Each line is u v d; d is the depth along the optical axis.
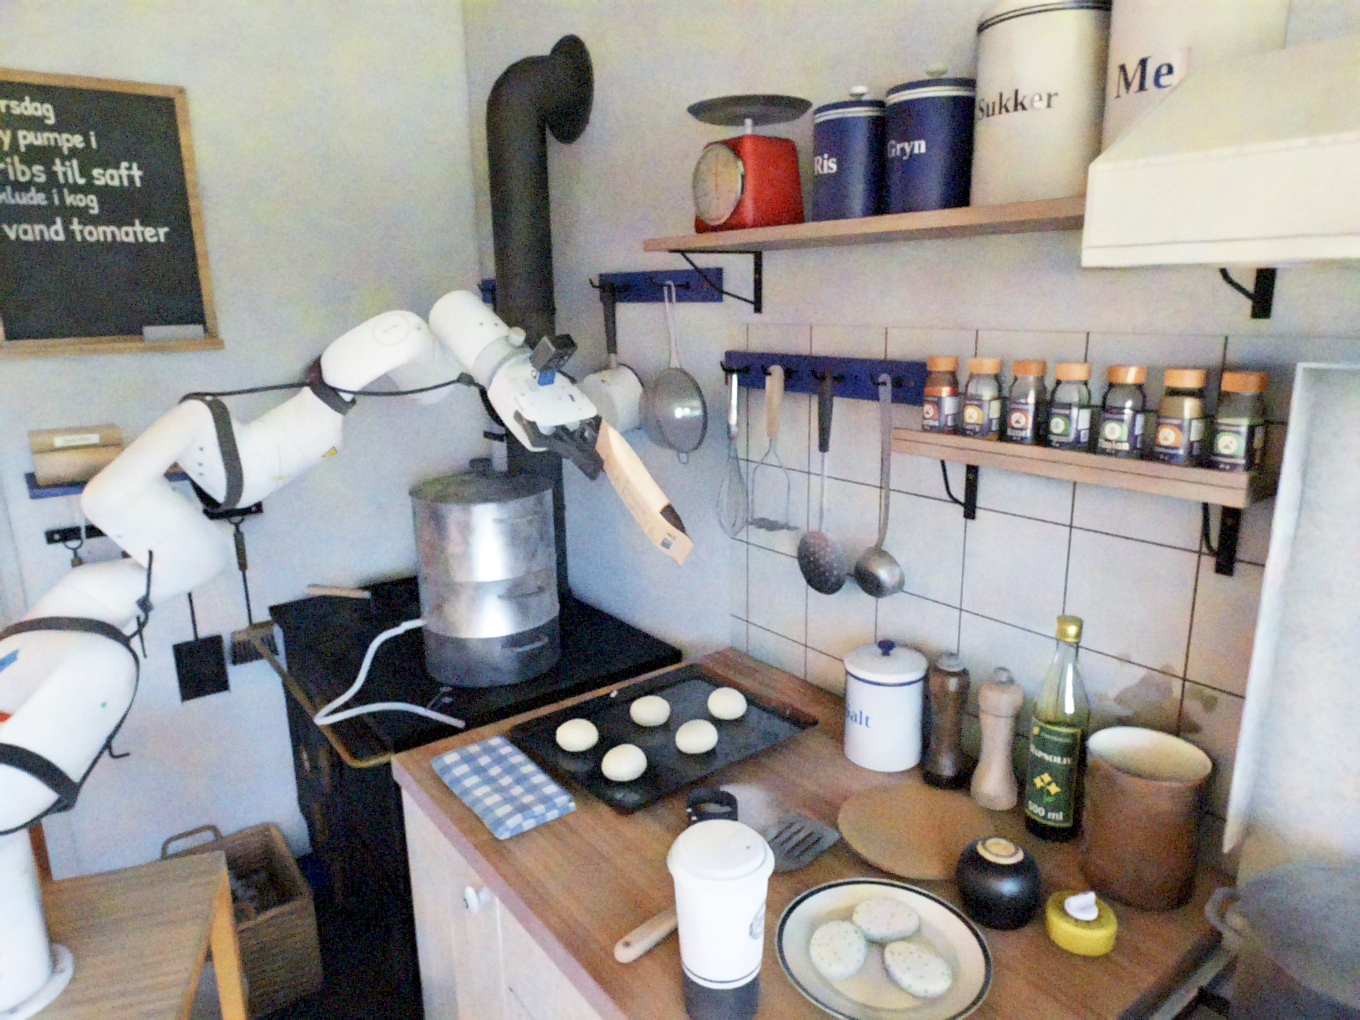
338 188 2.067
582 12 1.768
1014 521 1.162
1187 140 0.514
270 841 2.198
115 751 1.994
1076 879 1.011
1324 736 0.856
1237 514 0.942
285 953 1.913
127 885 1.113
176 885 1.112
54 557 1.861
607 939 0.931
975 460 1.065
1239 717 0.977
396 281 2.184
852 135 1.115
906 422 1.277
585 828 1.125
